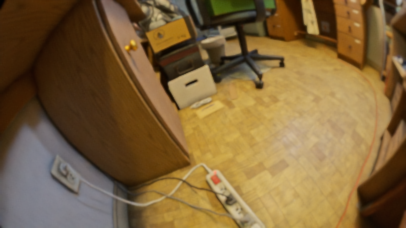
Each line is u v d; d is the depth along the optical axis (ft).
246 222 0.780
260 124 1.812
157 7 2.378
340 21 1.458
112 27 0.590
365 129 0.875
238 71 3.332
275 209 0.934
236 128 1.907
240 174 1.367
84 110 0.787
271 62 3.279
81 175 0.882
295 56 3.246
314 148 1.214
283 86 2.296
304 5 2.345
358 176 0.606
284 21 4.022
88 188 0.888
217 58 4.185
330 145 1.120
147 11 2.337
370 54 1.311
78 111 0.760
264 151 1.478
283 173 1.184
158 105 1.203
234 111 2.200
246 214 0.923
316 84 2.014
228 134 1.870
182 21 1.798
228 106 2.351
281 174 1.186
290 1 3.362
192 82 3.647
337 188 0.724
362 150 0.754
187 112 2.610
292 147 1.363
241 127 1.890
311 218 0.676
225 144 1.755
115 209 1.093
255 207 1.029
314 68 2.460
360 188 0.463
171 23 1.759
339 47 2.154
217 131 1.981
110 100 0.858
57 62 0.430
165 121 1.210
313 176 0.992
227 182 1.247
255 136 1.690
